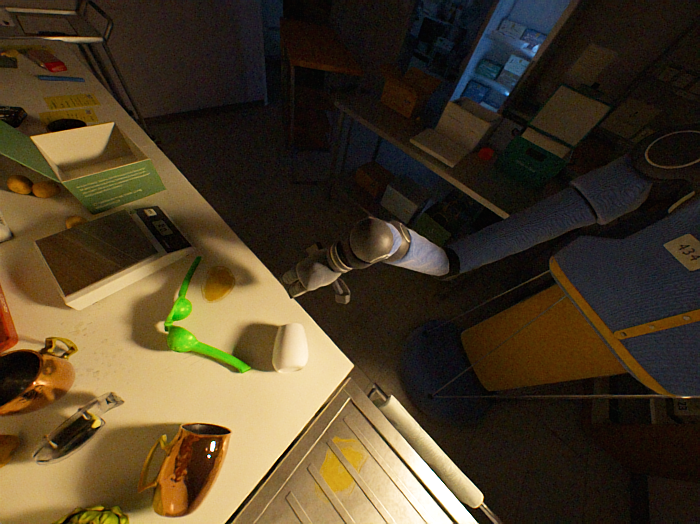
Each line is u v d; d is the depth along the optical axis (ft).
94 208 2.082
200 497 1.127
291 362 1.536
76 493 1.184
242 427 1.469
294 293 1.536
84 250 1.714
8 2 4.554
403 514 1.456
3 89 2.841
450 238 5.672
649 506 3.911
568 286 2.103
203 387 1.546
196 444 1.169
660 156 1.621
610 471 4.338
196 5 6.454
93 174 1.930
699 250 1.465
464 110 4.528
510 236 2.172
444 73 19.847
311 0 11.071
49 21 4.574
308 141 8.479
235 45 7.703
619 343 1.792
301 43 5.454
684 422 3.728
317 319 4.858
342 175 6.825
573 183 1.978
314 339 1.880
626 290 1.744
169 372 1.555
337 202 7.159
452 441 4.083
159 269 1.905
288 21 6.416
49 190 2.062
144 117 7.180
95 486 1.209
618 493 4.155
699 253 1.463
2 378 1.267
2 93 2.796
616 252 1.830
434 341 4.498
